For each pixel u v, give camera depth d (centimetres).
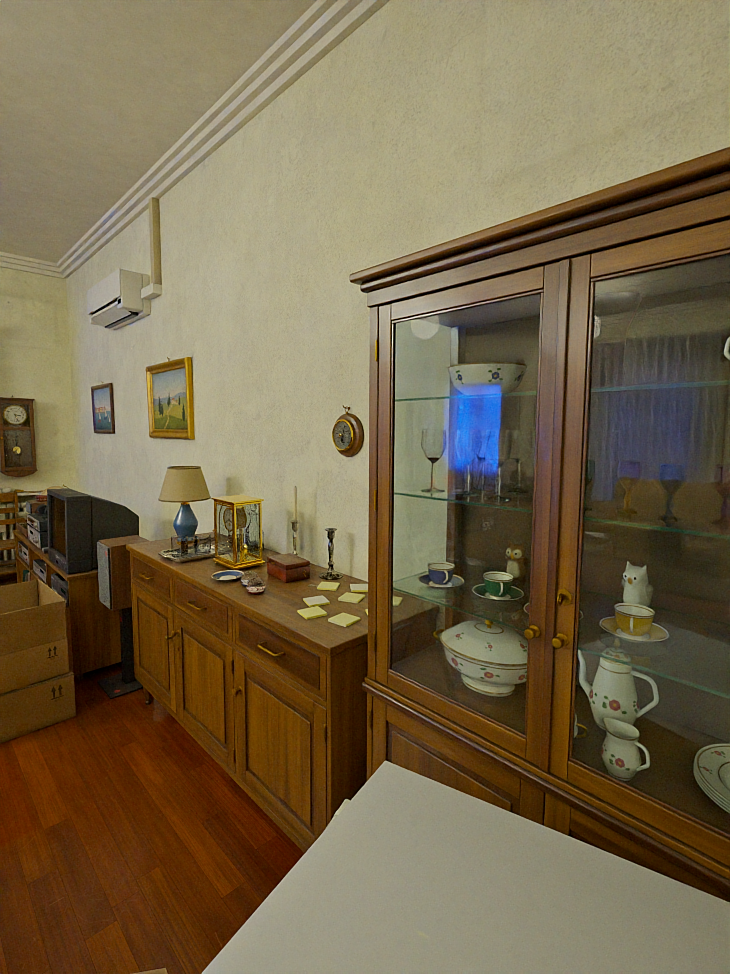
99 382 451.6
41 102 252.7
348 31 191.8
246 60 223.1
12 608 279.7
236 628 183.3
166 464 350.3
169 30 206.6
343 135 199.4
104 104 254.0
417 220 174.7
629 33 122.9
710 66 111.5
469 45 155.6
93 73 231.9
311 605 173.2
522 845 77.0
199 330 301.3
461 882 70.7
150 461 372.1
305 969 59.2
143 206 344.3
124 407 406.8
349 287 202.1
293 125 222.6
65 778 213.9
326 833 79.1
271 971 58.9
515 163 146.8
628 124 124.3
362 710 153.9
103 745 236.3
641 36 121.1
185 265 309.9
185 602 214.9
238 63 225.0
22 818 191.8
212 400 294.4
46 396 508.9
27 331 493.8
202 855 175.6
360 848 76.3
